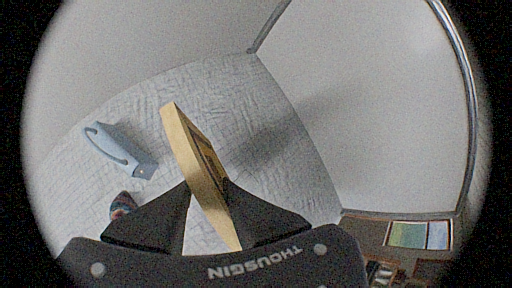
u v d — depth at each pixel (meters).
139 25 0.169
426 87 0.155
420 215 0.229
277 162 0.551
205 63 0.502
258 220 0.064
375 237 0.929
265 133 0.557
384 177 0.405
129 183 0.275
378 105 0.333
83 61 0.097
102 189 0.211
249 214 0.070
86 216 0.136
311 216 0.572
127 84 0.304
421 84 0.167
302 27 0.391
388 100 0.293
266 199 0.486
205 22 0.312
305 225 0.059
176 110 0.115
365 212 0.551
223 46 0.495
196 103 0.449
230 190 0.106
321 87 0.493
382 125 0.349
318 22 0.334
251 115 0.547
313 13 0.321
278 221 0.064
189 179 0.102
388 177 0.387
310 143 0.679
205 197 0.100
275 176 0.530
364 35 0.247
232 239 0.094
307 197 0.586
